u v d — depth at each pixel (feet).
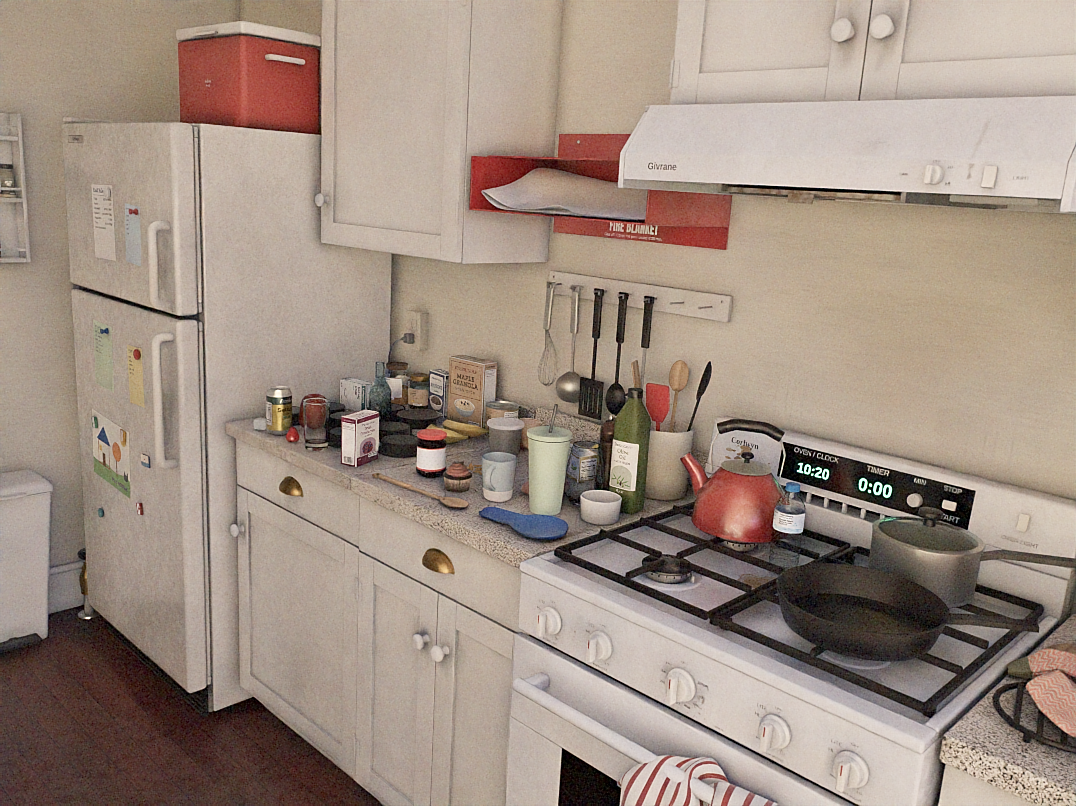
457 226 7.364
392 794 7.368
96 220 8.940
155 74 10.664
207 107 8.562
